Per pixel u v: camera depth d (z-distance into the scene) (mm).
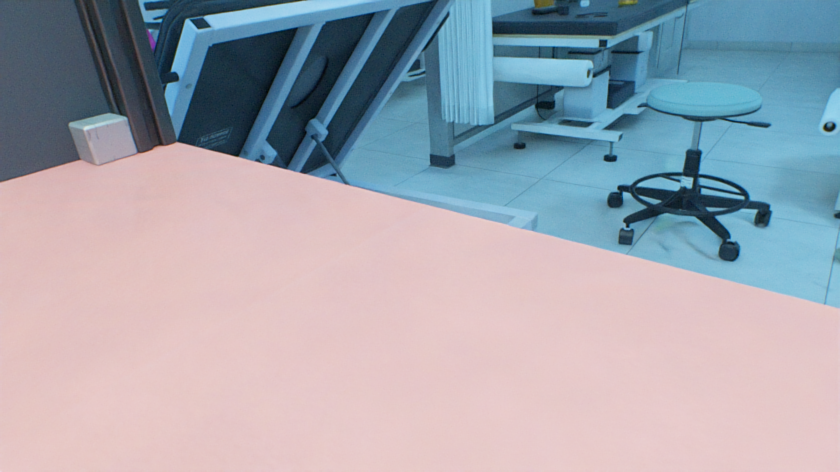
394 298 211
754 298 194
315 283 225
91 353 194
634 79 3548
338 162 1627
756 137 3080
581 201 2495
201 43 743
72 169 384
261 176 343
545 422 151
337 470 142
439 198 1486
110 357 191
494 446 145
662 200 2237
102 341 199
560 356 174
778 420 146
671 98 1942
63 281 241
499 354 177
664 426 147
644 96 3541
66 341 201
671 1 2907
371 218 277
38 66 369
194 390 173
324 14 904
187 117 910
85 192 341
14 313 221
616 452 140
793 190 2437
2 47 352
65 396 174
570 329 186
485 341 184
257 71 949
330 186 320
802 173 2595
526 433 148
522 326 189
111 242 274
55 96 381
